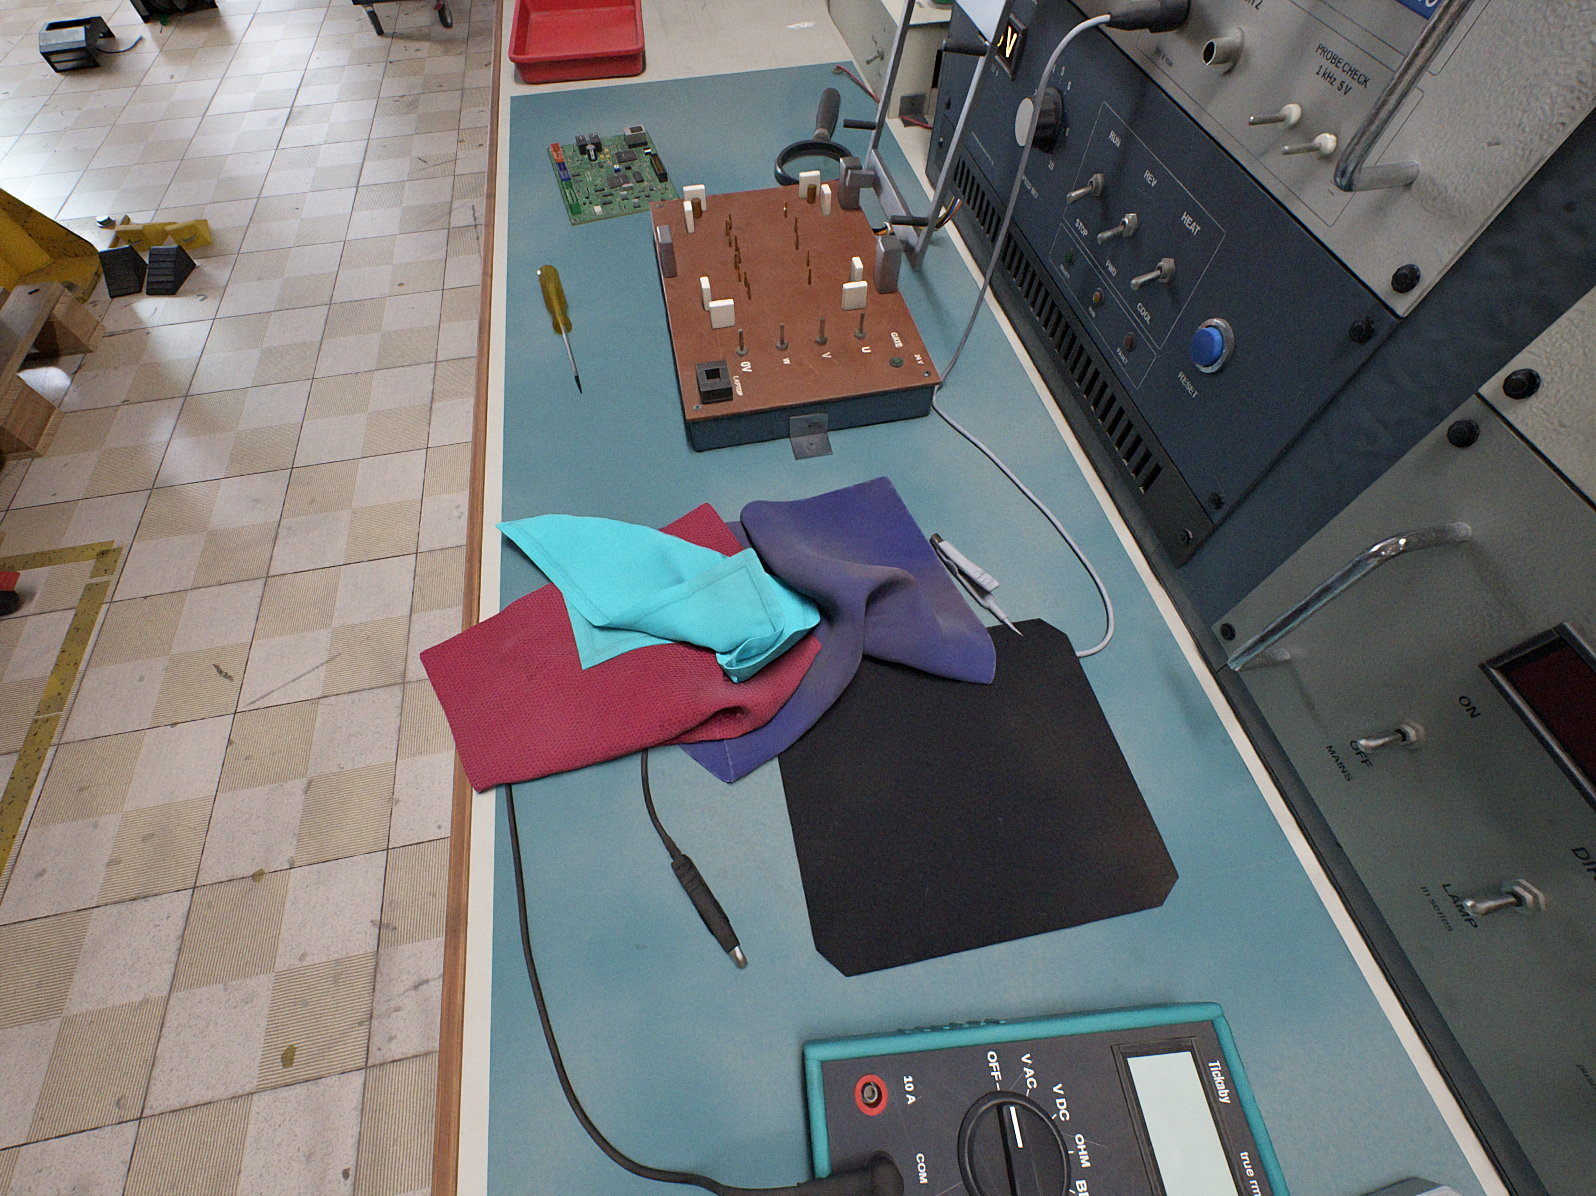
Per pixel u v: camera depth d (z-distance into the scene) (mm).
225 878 1106
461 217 2082
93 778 1194
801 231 577
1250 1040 308
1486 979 273
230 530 1472
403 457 1575
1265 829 356
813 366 491
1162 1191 252
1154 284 391
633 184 681
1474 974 278
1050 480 479
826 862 346
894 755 374
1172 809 361
